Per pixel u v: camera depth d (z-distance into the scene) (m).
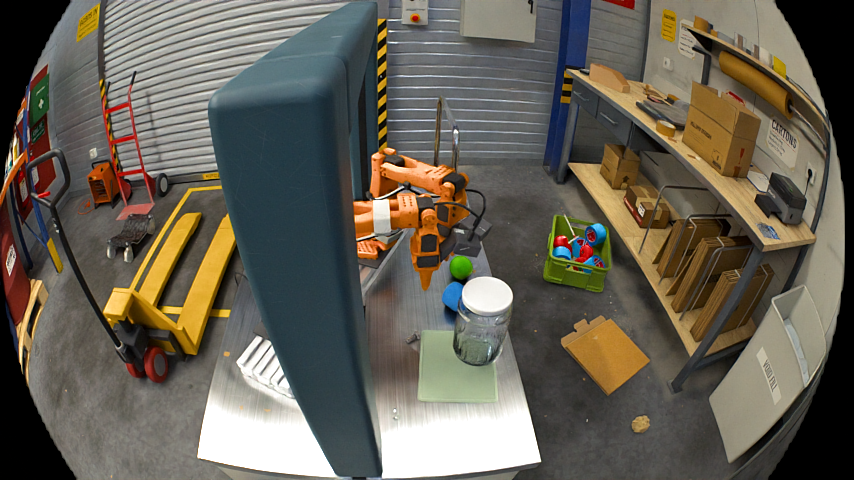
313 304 0.289
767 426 0.806
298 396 0.369
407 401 0.668
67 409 1.043
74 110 2.265
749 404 1.018
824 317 0.794
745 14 1.173
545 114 2.913
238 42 2.299
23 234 1.774
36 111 1.628
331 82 0.208
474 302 0.650
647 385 1.511
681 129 1.669
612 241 2.396
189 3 2.020
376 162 0.763
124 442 1.086
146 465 1.039
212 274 1.926
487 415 0.645
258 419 0.609
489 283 0.686
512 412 0.648
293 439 0.586
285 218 0.242
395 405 0.661
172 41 2.165
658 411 1.385
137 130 2.537
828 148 0.691
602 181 2.666
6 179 0.911
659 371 1.566
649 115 1.774
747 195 1.172
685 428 1.274
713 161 1.326
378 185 0.789
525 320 1.874
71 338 1.458
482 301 0.652
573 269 2.119
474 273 0.946
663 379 1.525
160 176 2.635
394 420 0.634
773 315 0.978
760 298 1.382
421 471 0.555
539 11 2.404
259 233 0.247
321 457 0.564
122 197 2.598
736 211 1.061
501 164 3.156
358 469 0.508
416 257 0.664
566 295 2.009
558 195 2.826
